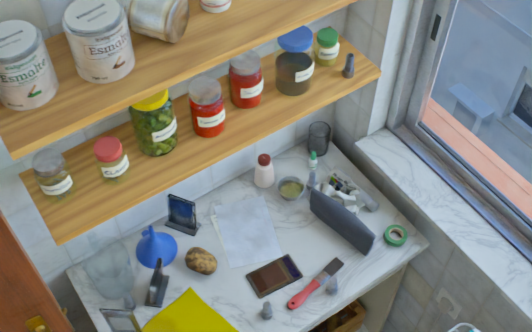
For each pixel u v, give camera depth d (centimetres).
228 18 120.0
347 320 241.9
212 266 166.8
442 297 191.9
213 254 173.2
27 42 98.8
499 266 159.8
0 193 137.2
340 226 172.5
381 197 184.5
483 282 170.6
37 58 100.0
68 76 110.7
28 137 102.0
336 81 152.6
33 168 123.5
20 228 148.8
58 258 165.6
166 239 171.8
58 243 126.3
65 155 139.1
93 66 106.0
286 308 163.2
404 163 180.6
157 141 133.4
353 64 151.2
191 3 122.9
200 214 181.3
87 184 134.2
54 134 102.9
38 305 137.2
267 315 159.9
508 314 167.4
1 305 130.3
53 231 126.9
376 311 225.4
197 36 116.8
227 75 154.1
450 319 196.0
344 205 178.6
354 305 232.2
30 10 111.2
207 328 159.9
